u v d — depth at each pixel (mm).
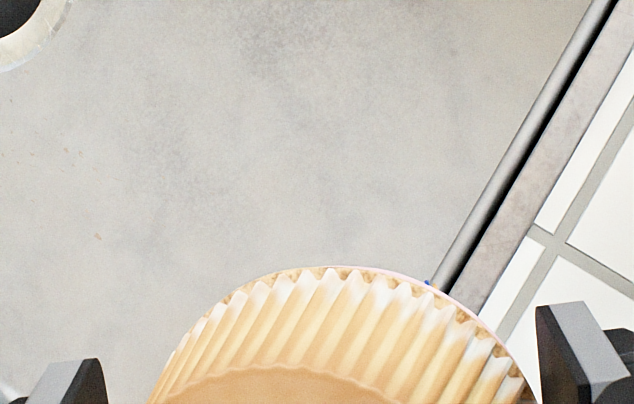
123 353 542
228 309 198
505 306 315
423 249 504
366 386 170
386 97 513
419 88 509
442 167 504
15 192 563
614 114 309
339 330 183
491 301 316
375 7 516
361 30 518
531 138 316
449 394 178
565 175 312
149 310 540
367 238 512
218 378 176
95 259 549
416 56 510
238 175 531
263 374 174
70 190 554
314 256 518
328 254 517
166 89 543
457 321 195
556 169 312
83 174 553
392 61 513
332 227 517
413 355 182
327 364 173
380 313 190
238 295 203
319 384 172
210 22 538
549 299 311
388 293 196
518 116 496
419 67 509
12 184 564
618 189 307
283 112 526
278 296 195
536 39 495
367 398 170
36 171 560
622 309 305
